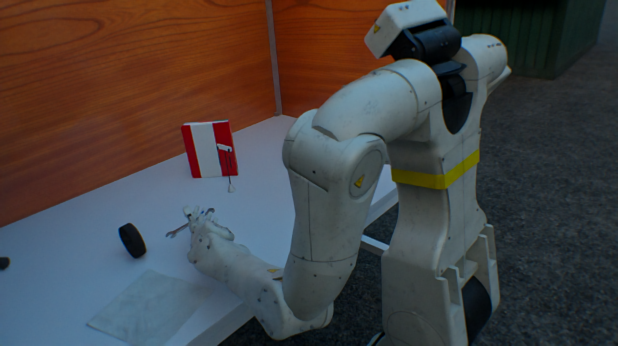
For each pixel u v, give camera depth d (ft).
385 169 4.923
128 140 5.108
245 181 4.884
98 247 3.908
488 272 2.627
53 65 4.296
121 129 5.007
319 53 5.873
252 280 2.315
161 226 4.155
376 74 1.835
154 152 5.411
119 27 4.680
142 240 3.634
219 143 4.823
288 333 2.032
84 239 4.040
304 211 1.766
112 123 4.908
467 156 2.290
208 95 5.792
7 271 3.675
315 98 6.253
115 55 4.728
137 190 4.859
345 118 1.647
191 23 5.316
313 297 1.899
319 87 6.117
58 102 4.422
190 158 4.908
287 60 6.332
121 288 3.386
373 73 1.836
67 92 4.462
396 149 2.206
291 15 5.943
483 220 2.608
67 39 4.328
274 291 2.053
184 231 4.052
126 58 4.828
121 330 2.978
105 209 4.521
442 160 2.083
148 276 3.452
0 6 3.848
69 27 4.312
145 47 4.959
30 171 4.398
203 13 5.403
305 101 6.414
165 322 3.019
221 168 4.968
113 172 5.074
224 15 5.642
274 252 3.674
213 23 5.550
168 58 5.211
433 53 2.028
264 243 3.799
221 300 3.195
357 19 5.261
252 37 6.087
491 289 2.675
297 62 6.213
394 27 2.001
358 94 1.697
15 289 3.456
